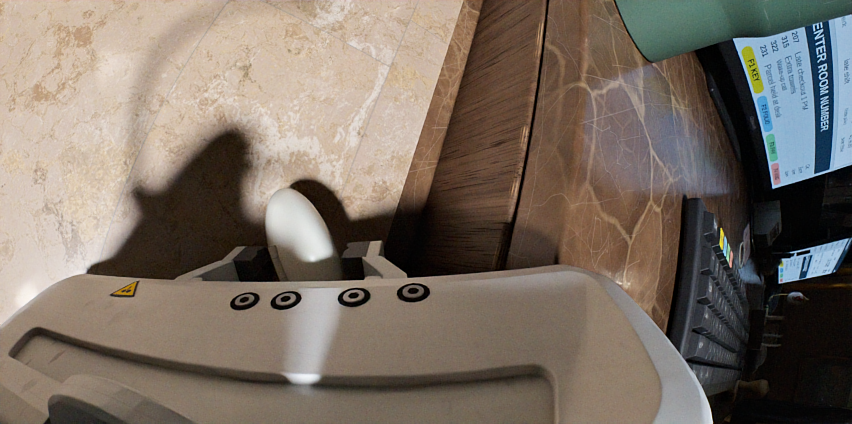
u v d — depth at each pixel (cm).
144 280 9.2
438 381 5.6
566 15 15.6
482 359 5.8
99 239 11.5
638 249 14.5
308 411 5.1
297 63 17.0
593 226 12.4
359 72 18.7
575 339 5.9
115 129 12.2
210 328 6.9
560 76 14.6
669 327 16.9
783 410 79.4
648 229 15.4
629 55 16.6
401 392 5.5
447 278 8.8
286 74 16.6
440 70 21.6
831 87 18.7
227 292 8.5
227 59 15.1
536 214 13.0
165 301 8.0
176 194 13.6
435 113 21.4
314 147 17.1
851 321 121.2
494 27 22.1
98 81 11.7
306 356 6.2
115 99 12.2
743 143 47.9
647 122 16.6
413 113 20.3
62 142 10.7
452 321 7.0
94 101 11.6
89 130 11.5
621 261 13.5
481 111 19.5
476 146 18.6
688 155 21.0
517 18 19.8
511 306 7.3
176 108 13.8
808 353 154.3
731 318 21.7
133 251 12.3
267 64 16.1
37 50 9.7
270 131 16.1
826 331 144.3
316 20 17.6
